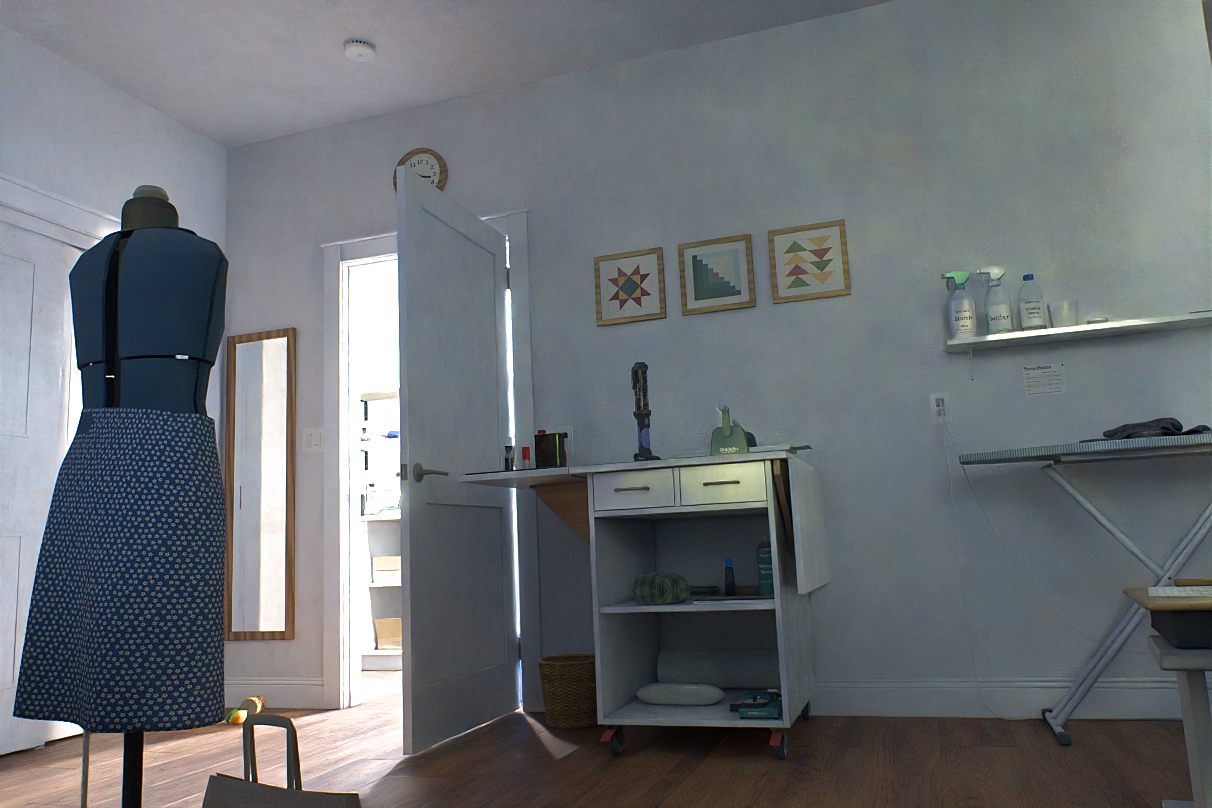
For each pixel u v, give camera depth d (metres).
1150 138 3.297
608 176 3.972
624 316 3.849
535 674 3.765
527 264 4.023
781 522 2.909
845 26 3.717
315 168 4.490
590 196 3.988
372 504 5.851
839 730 3.114
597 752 2.948
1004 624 3.245
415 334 3.247
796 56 3.767
